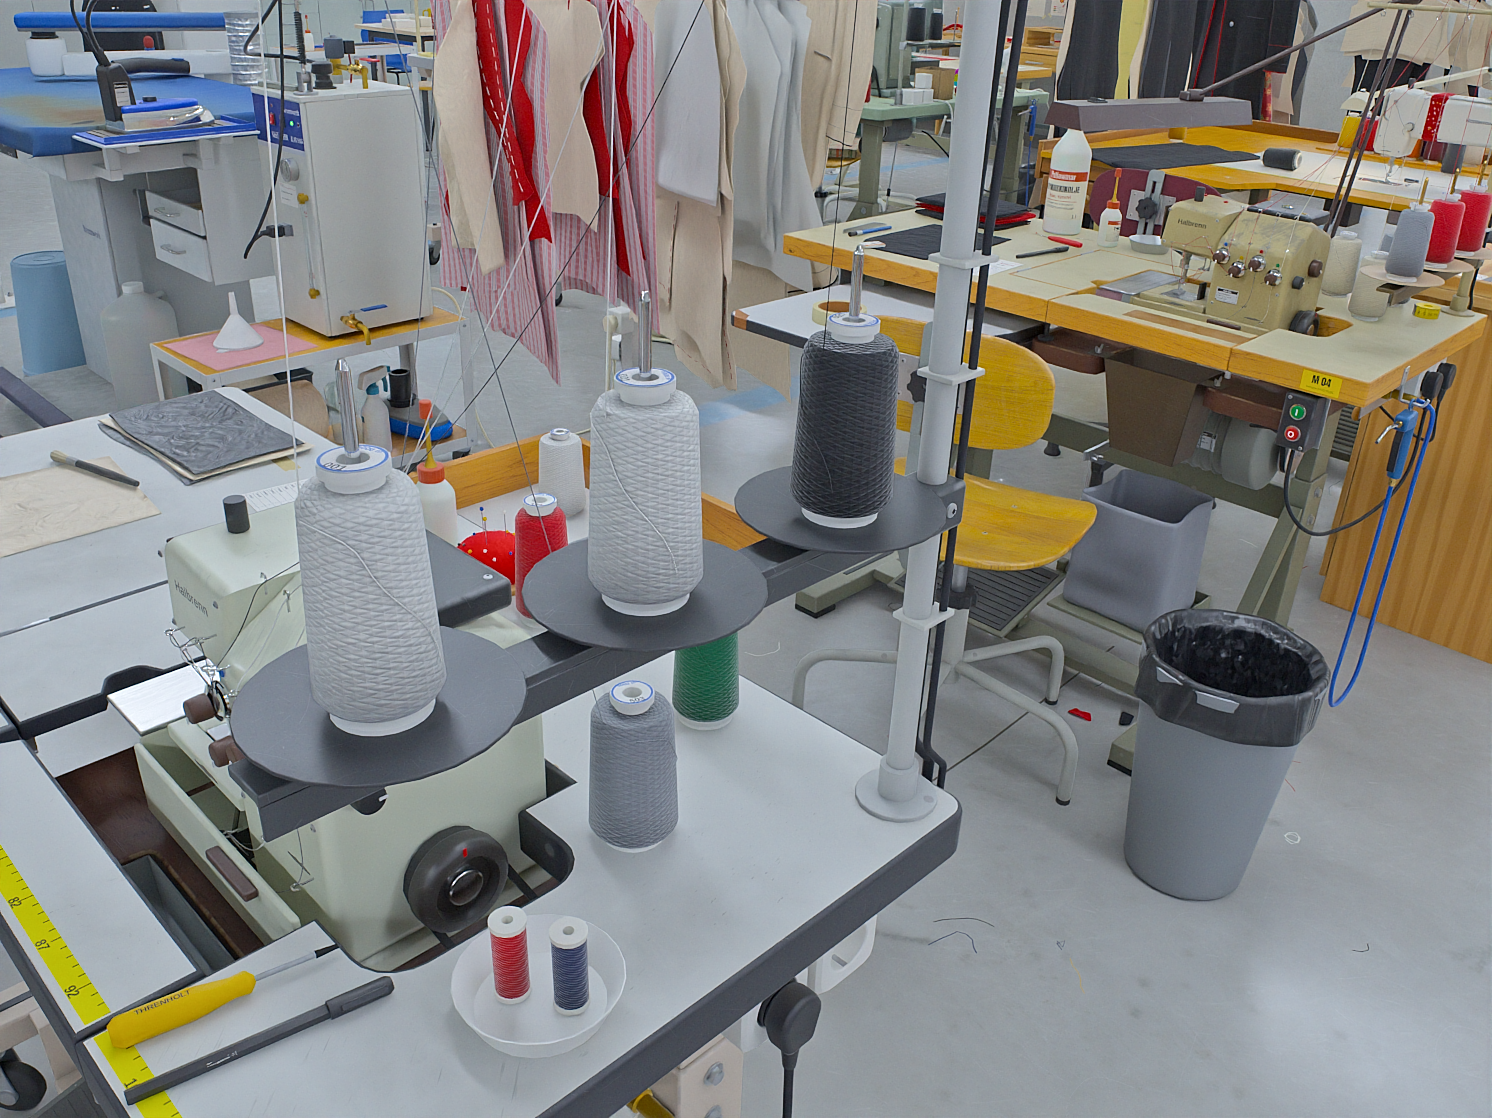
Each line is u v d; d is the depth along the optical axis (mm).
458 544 1146
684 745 941
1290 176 3480
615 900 788
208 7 8563
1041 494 2169
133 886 782
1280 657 1881
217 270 3158
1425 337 2034
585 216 2562
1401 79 5757
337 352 2931
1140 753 1895
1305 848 2047
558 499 1910
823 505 687
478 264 2647
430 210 6325
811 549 665
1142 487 2379
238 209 3142
